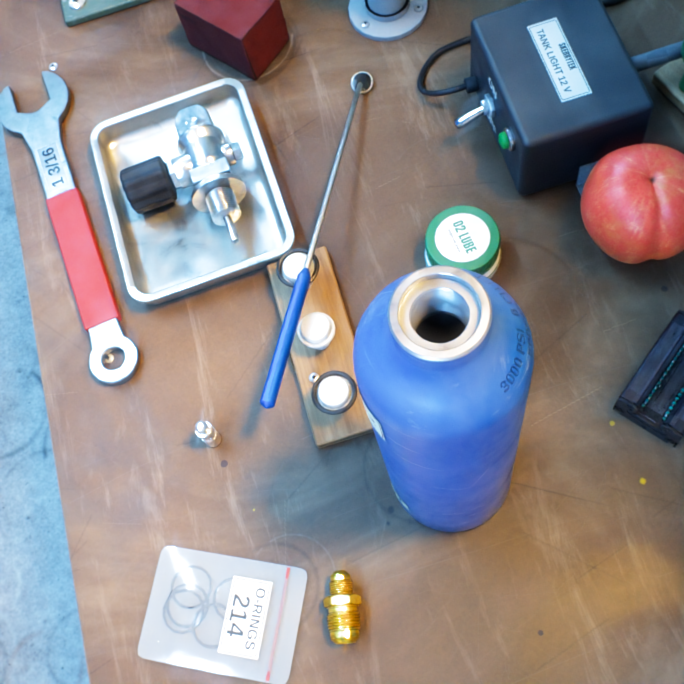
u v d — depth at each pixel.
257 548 0.624
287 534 0.625
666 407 0.608
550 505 0.608
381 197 0.711
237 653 0.594
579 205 0.685
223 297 0.698
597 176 0.622
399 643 0.589
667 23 0.732
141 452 0.661
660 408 0.608
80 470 0.663
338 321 0.666
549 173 0.665
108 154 0.756
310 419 0.642
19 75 0.805
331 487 0.633
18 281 1.764
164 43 0.796
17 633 1.516
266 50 0.756
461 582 0.598
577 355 0.643
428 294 0.375
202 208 0.709
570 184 0.692
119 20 0.812
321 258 0.687
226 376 0.674
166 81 0.781
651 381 0.605
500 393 0.380
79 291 0.706
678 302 0.647
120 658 0.610
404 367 0.375
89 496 0.655
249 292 0.696
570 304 0.657
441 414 0.380
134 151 0.756
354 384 0.619
